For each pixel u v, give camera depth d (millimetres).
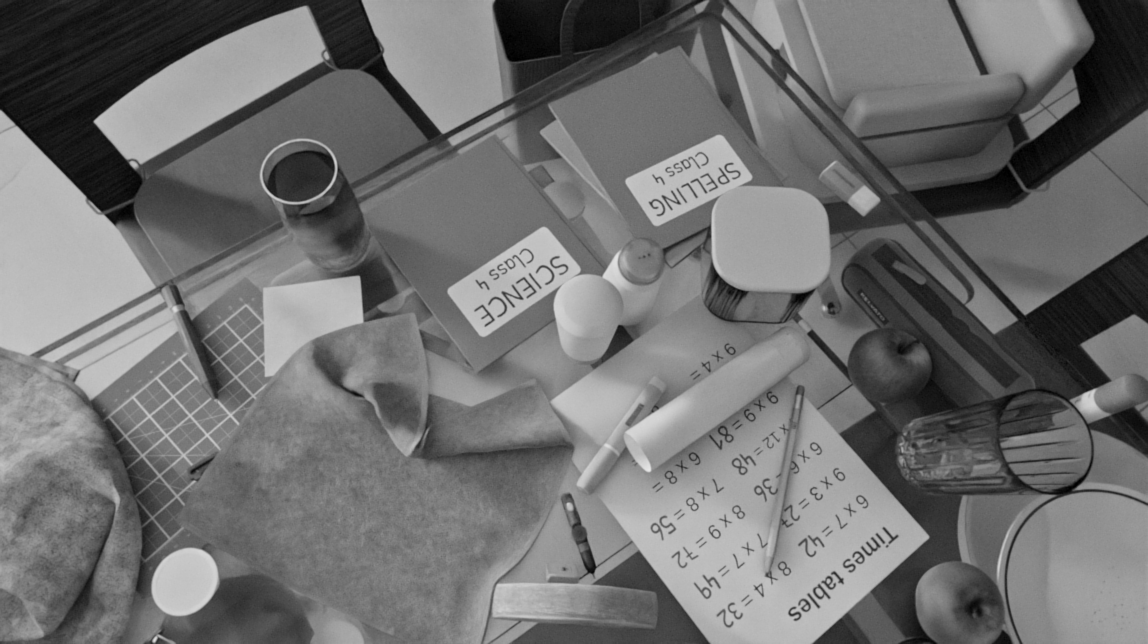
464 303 748
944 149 1104
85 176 1033
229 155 1108
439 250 767
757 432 713
